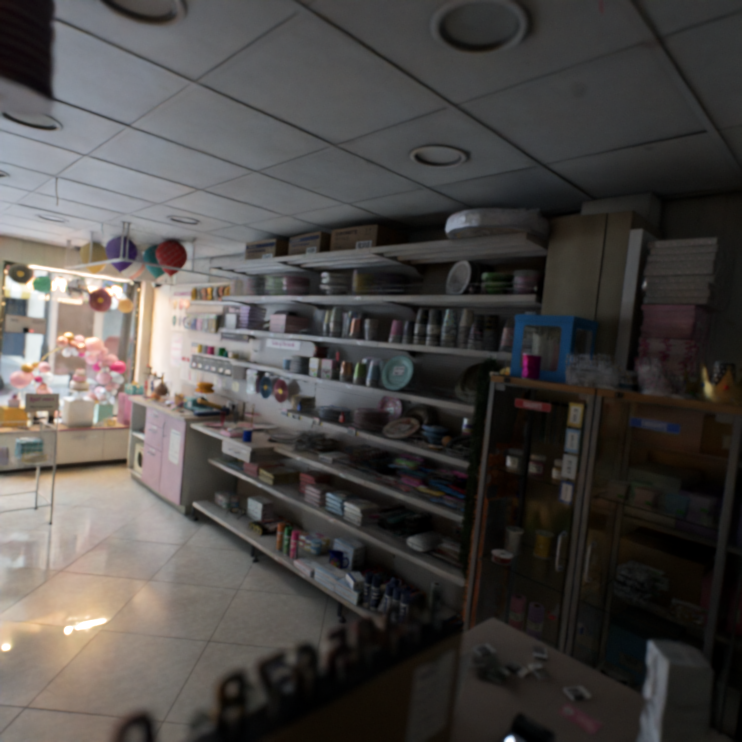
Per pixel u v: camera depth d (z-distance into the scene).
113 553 3.741
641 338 2.028
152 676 2.473
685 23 1.161
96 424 5.905
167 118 1.972
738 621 1.810
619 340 2.074
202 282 5.689
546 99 1.556
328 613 3.202
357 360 3.727
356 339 3.308
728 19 1.130
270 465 4.193
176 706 2.293
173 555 3.807
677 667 0.986
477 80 1.484
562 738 1.095
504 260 2.883
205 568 3.646
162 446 4.895
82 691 2.329
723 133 1.659
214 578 3.512
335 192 2.729
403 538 3.010
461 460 2.624
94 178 2.918
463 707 1.161
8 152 2.588
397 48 1.365
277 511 4.381
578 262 2.233
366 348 3.663
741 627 1.803
